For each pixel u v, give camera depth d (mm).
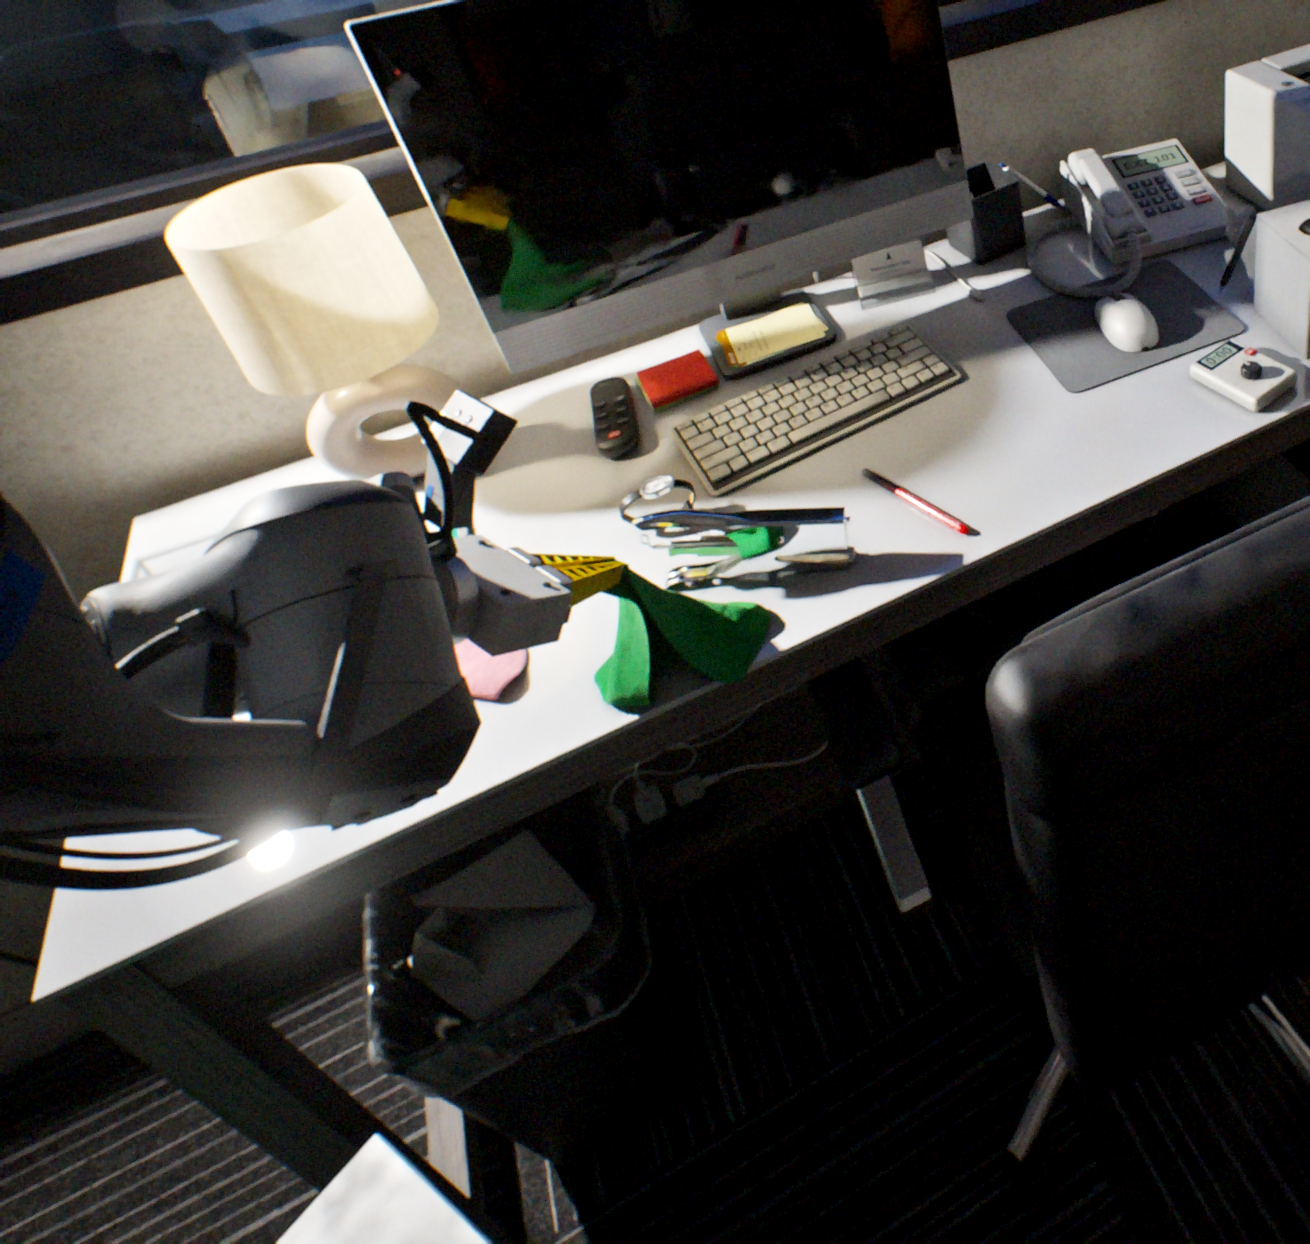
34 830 427
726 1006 1421
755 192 1189
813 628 954
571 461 1167
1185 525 1330
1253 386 1147
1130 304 1255
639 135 1101
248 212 1050
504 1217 1253
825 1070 1350
